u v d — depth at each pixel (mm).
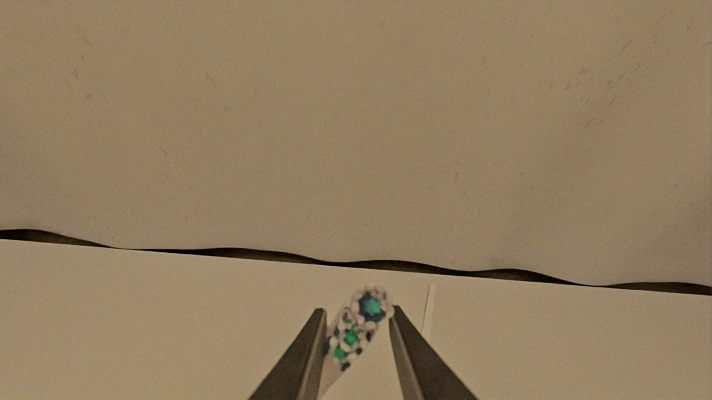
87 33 196
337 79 207
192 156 270
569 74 198
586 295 339
